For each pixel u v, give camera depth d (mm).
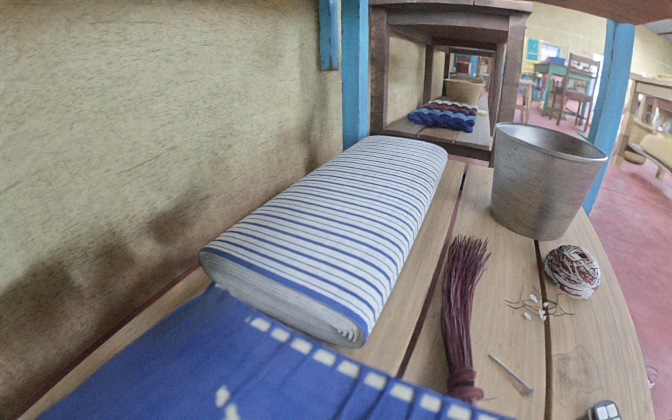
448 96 2091
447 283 350
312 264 281
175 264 497
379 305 266
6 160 186
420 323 530
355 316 236
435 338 277
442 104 1491
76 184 294
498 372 230
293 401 118
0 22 120
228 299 180
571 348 236
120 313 389
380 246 316
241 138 593
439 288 343
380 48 969
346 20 658
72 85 250
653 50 5423
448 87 2032
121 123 340
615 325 245
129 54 315
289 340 151
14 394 176
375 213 371
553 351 238
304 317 273
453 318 274
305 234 327
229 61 499
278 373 132
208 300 178
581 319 267
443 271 371
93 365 212
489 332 276
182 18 372
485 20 757
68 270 295
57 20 192
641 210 899
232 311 170
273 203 406
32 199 232
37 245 244
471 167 722
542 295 328
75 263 306
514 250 403
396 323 298
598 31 6502
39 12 163
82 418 84
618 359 203
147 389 111
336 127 979
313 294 247
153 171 416
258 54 562
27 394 198
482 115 1516
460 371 212
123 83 323
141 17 306
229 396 117
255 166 658
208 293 184
